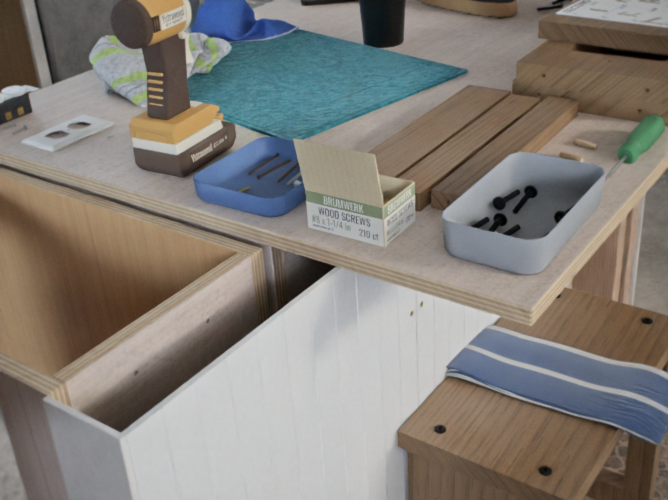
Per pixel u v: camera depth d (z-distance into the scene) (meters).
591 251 0.903
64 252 1.178
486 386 1.180
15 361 0.811
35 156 1.195
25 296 1.291
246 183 1.070
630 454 1.391
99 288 1.163
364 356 1.011
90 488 0.776
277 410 0.889
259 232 0.971
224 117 1.268
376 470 1.104
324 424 0.972
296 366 0.899
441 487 1.138
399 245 0.916
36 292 1.267
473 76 1.367
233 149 1.172
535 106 1.176
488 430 1.110
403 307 1.063
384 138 1.171
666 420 1.102
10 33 3.424
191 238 1.004
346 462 1.034
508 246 0.837
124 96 1.362
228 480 0.846
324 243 0.930
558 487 1.018
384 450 1.112
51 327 1.284
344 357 0.974
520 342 1.252
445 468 1.119
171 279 1.060
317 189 0.930
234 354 0.809
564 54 1.238
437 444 1.094
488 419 1.128
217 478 0.831
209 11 1.582
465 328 1.231
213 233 1.029
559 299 1.358
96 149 1.203
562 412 1.130
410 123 1.212
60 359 1.308
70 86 1.453
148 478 0.750
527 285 0.833
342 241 0.931
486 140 1.086
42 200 1.156
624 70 1.163
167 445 0.760
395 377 1.088
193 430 0.785
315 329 0.912
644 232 2.772
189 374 0.915
